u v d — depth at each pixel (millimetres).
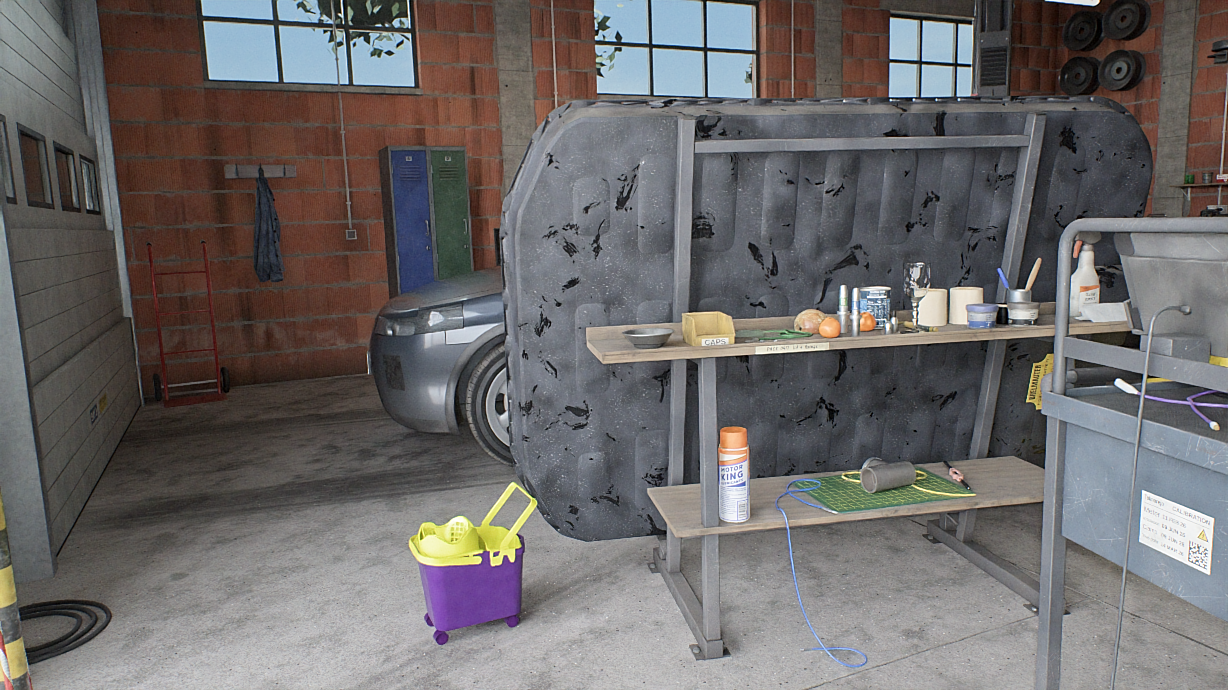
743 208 2370
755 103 2345
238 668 2297
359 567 2955
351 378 6698
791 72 8191
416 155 6318
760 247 2420
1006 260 2534
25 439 2872
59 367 3613
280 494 3804
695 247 2385
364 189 6649
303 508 3602
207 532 3351
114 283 5501
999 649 2263
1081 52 9396
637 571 2843
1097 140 2491
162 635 2501
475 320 3870
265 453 4517
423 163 6347
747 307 2478
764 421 2624
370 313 6786
